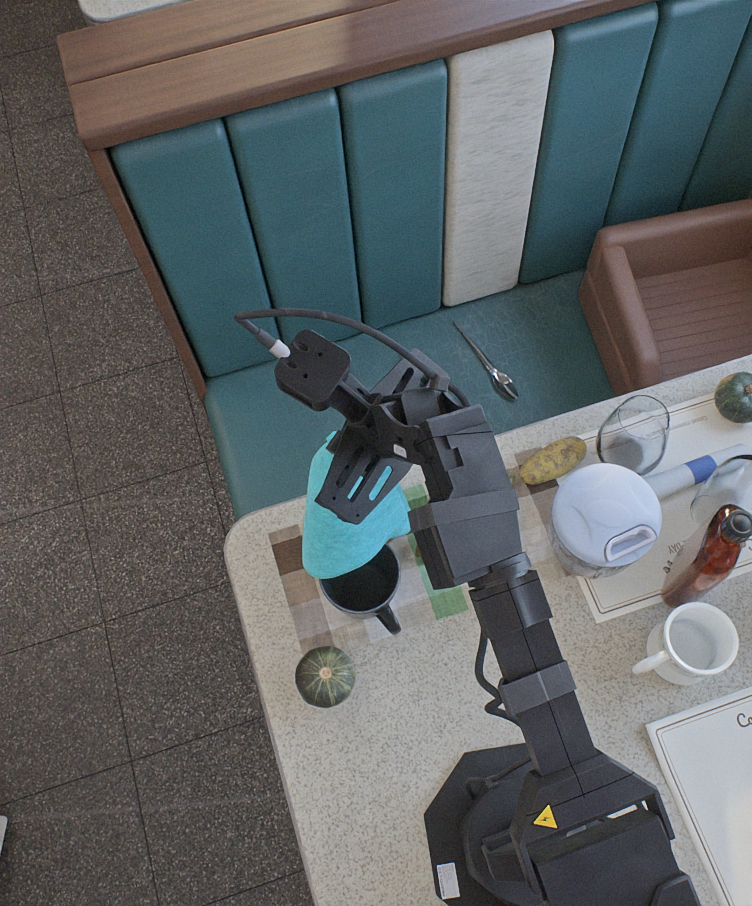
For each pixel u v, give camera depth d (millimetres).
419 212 1325
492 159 1274
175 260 1249
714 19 1174
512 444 1155
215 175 1137
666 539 1092
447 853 946
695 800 967
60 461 2001
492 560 553
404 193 1278
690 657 1023
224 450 1493
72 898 1626
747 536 867
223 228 1224
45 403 2066
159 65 1052
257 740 1730
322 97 1094
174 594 1860
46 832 1675
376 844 961
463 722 1011
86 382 2085
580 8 1074
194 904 1614
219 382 1543
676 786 973
